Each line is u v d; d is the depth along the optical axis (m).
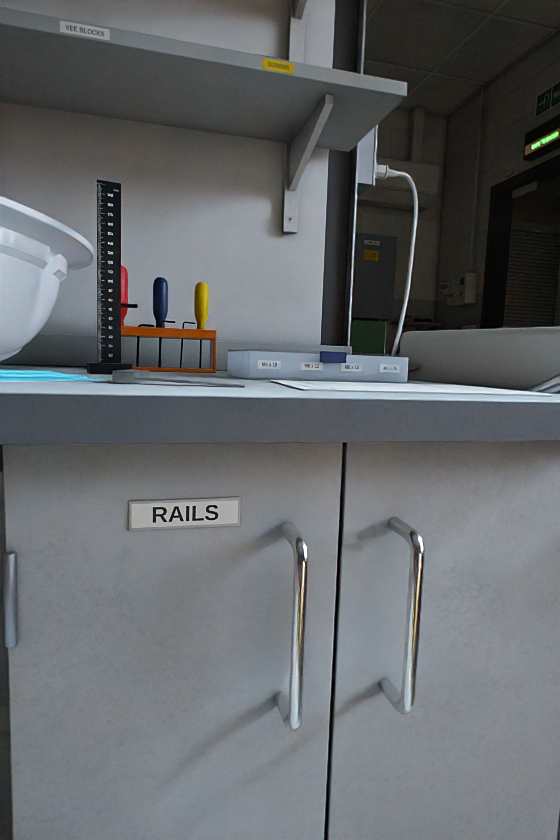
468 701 0.435
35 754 0.349
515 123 3.300
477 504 0.414
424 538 0.406
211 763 0.383
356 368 0.610
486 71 3.401
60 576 0.340
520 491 0.423
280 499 0.372
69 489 0.335
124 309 0.771
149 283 0.872
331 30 0.899
